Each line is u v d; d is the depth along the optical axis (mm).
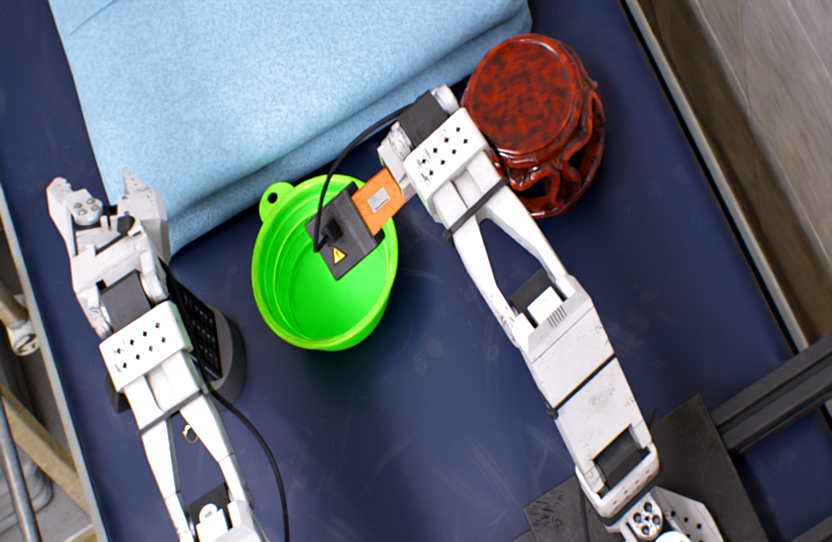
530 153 1461
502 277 1523
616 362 1224
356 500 1489
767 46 1572
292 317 1546
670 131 1534
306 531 1489
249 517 1193
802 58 1467
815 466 1407
